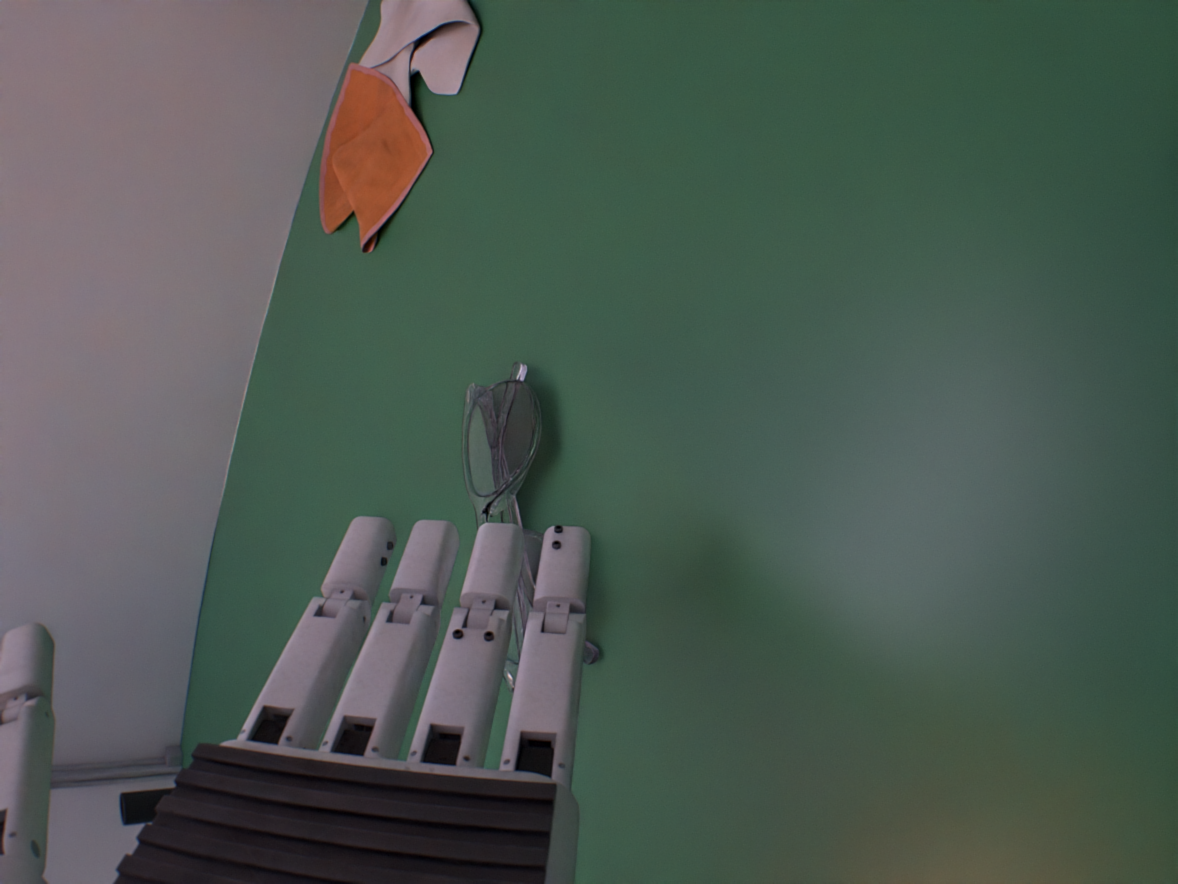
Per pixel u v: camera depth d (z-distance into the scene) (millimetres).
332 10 527
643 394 255
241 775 119
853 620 187
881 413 188
